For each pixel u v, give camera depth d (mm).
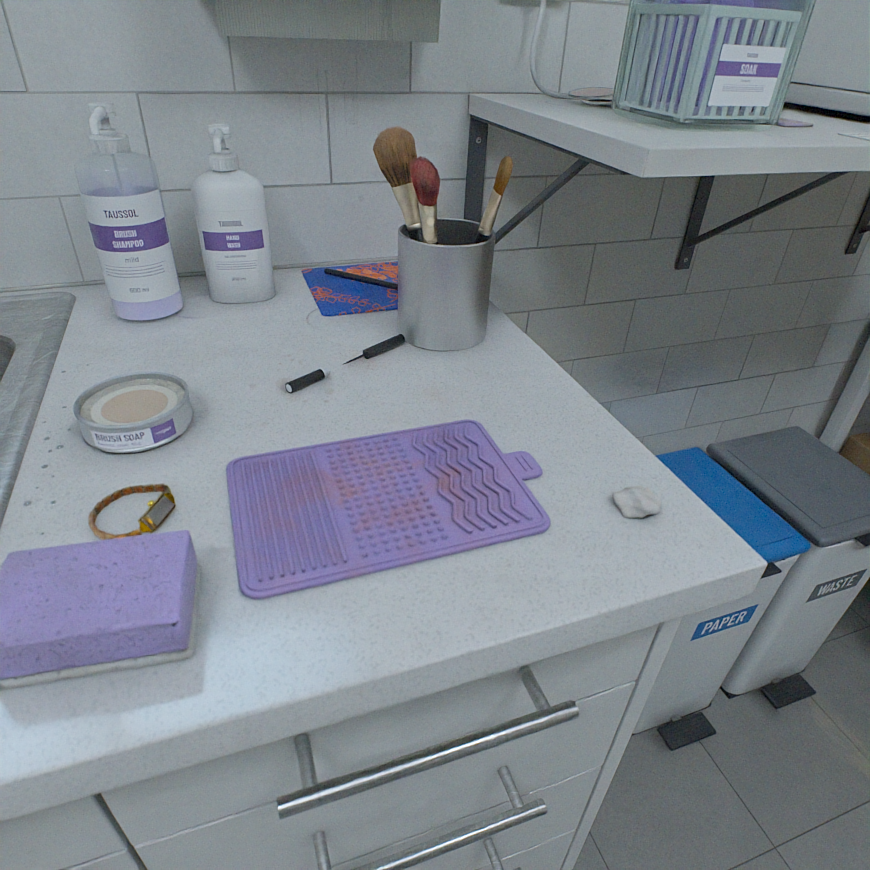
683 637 1011
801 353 1226
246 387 528
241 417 489
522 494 418
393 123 723
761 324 1138
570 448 472
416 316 585
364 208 768
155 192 578
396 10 606
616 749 573
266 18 574
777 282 1090
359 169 740
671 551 384
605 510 414
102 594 296
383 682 307
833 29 670
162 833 389
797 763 1171
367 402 516
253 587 340
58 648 279
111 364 552
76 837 360
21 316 622
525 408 518
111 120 628
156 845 395
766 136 537
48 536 372
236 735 290
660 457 1156
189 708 285
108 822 363
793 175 968
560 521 403
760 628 1154
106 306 656
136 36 596
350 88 687
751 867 1020
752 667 1213
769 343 1175
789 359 1224
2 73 577
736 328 1120
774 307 1124
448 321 579
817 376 1288
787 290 1111
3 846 341
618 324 1018
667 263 981
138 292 605
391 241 804
